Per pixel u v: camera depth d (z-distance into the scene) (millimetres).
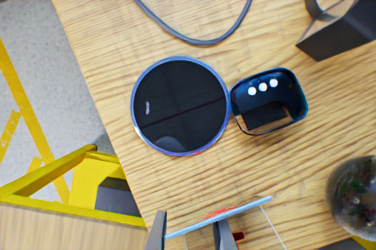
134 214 791
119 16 246
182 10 245
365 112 259
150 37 249
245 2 244
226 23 247
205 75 246
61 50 968
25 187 538
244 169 267
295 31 248
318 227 276
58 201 1051
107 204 787
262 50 251
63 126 1008
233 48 250
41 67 977
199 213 274
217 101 250
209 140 255
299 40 243
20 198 483
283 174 268
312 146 264
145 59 251
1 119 1003
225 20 247
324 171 268
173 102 250
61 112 1001
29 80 983
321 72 254
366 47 251
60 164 704
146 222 275
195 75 246
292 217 275
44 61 974
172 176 268
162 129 253
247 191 271
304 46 240
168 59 245
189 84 247
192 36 249
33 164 1028
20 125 1007
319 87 256
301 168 267
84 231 451
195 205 272
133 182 269
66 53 970
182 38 244
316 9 231
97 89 255
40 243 454
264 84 236
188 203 272
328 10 218
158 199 271
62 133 1012
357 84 256
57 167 679
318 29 212
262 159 266
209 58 252
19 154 1023
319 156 266
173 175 268
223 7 245
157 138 255
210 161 266
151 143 255
